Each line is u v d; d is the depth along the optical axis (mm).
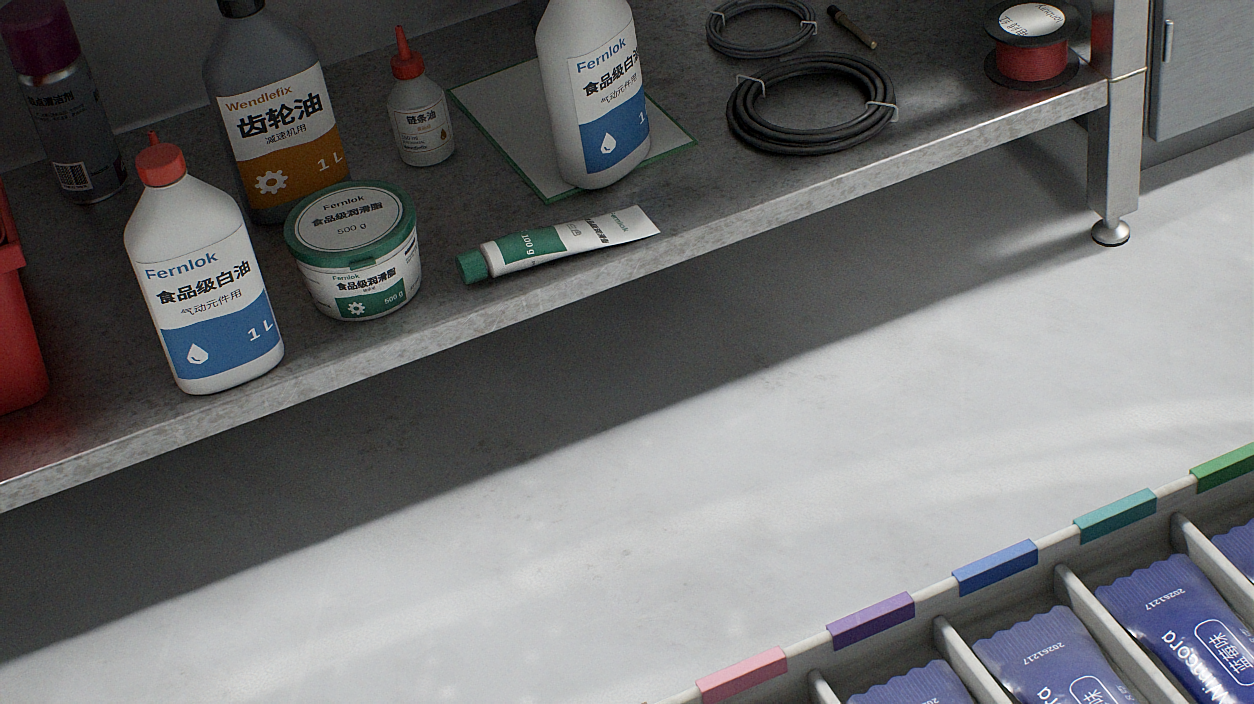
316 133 1693
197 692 1568
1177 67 1834
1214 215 1882
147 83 1924
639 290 1911
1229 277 1805
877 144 1703
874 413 1723
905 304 1838
